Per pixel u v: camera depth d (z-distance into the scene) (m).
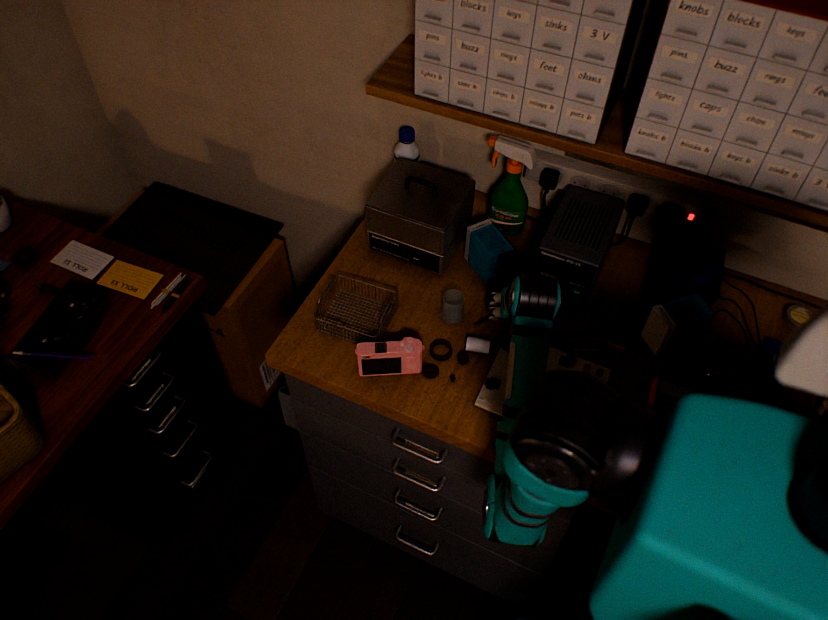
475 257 1.394
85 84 1.914
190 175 2.055
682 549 0.548
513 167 1.354
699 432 0.612
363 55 1.450
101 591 1.856
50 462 1.302
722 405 0.629
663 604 0.614
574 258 1.252
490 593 1.850
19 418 1.208
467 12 1.071
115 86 1.904
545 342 1.004
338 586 1.864
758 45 0.915
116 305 1.511
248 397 2.185
